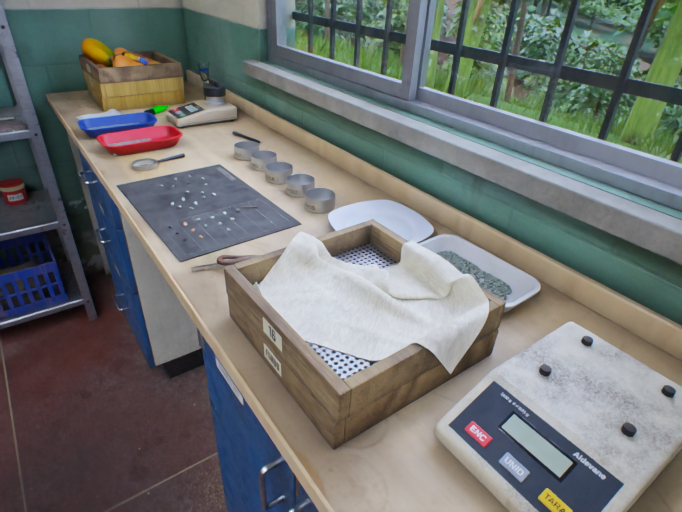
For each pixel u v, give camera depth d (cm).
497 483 50.1
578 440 50.7
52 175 170.8
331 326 66.1
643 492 50.4
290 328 59.6
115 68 164.1
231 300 72.9
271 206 110.1
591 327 78.0
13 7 171.7
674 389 56.3
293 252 75.5
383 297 69.5
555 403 54.7
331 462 54.8
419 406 62.4
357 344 63.2
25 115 157.6
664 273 73.2
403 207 108.6
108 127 143.6
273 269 74.7
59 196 175.4
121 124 154.9
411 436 58.3
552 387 56.8
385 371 54.4
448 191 105.8
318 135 143.5
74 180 211.1
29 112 157.8
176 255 90.4
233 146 144.6
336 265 79.1
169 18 203.4
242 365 67.2
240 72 175.4
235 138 151.0
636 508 51.7
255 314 65.1
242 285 67.0
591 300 81.2
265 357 67.1
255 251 93.5
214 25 182.4
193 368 184.7
